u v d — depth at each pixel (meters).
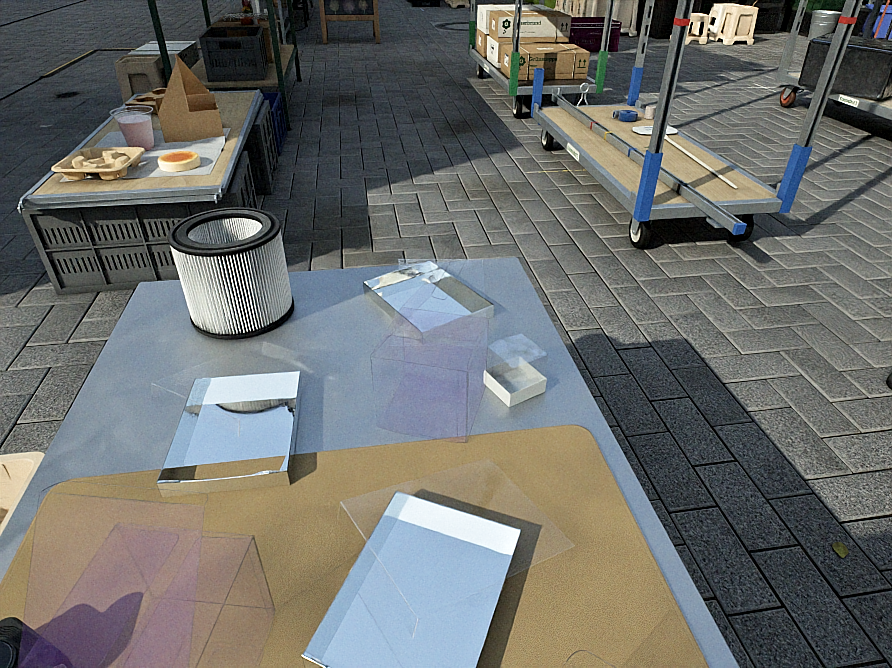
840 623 1.008
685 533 1.152
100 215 1.753
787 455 1.326
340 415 0.661
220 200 1.790
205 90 2.181
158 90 2.553
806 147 1.928
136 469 0.593
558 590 0.486
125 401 0.677
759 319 1.788
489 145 3.179
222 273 0.724
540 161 2.969
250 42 3.176
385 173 2.798
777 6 6.507
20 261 2.038
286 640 0.450
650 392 1.504
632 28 6.370
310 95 4.052
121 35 6.073
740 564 1.098
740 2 6.612
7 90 4.072
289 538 0.524
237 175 1.905
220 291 0.738
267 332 0.794
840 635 0.991
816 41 3.358
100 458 0.605
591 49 5.550
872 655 0.964
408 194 2.587
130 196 1.681
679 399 1.485
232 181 1.882
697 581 1.068
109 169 1.715
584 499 0.563
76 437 0.629
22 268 1.998
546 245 2.189
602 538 0.528
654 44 5.983
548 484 0.578
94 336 1.675
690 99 4.077
